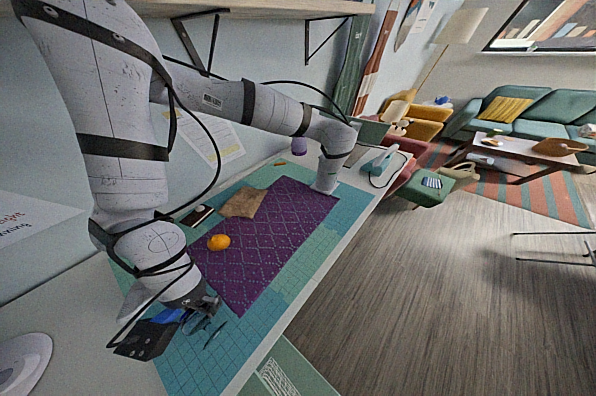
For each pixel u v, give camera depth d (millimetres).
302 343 903
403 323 946
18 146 291
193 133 504
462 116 1964
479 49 1912
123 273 442
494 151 1584
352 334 921
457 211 1496
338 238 488
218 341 334
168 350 327
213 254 467
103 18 126
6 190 312
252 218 556
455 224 1400
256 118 254
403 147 1493
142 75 151
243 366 318
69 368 327
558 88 1813
